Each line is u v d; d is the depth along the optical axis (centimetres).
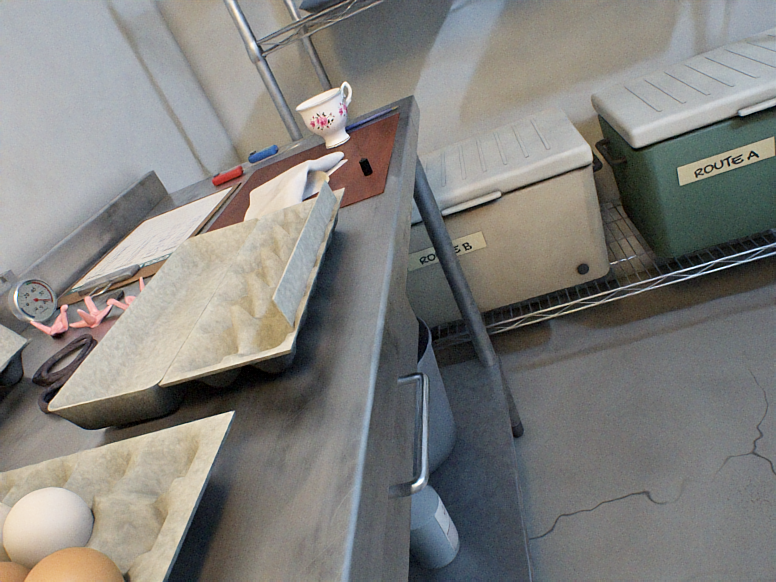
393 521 43.3
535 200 127.1
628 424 135.4
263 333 43.2
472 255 135.9
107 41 124.7
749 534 103.6
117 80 124.2
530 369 165.3
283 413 37.5
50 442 47.2
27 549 28.2
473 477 107.9
